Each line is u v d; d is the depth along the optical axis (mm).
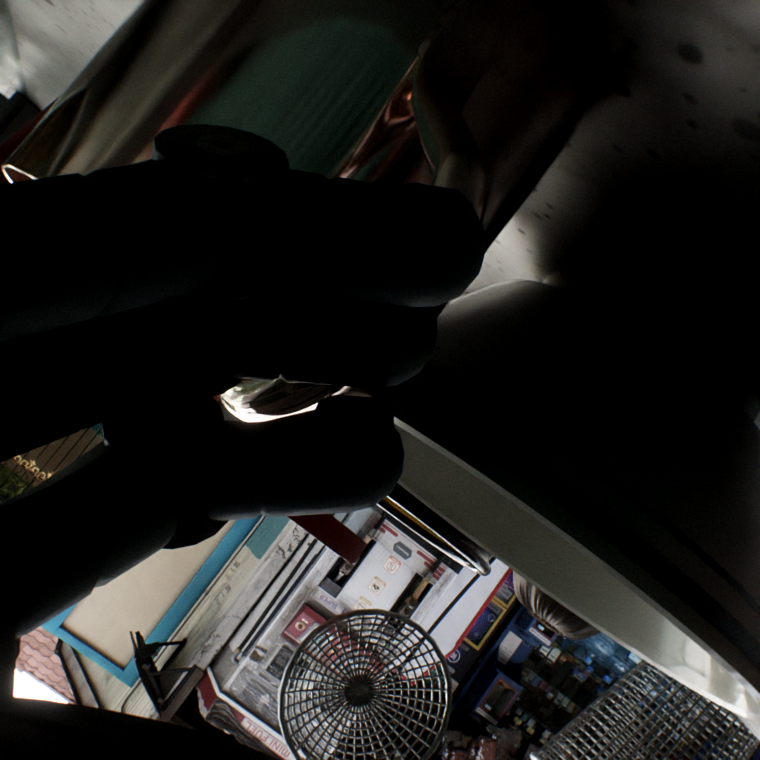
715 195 243
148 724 52
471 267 124
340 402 148
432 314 139
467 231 123
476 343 300
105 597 8628
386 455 140
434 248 121
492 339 301
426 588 7311
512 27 209
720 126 219
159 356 129
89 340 124
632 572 263
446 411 278
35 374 120
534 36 211
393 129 202
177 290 118
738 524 292
